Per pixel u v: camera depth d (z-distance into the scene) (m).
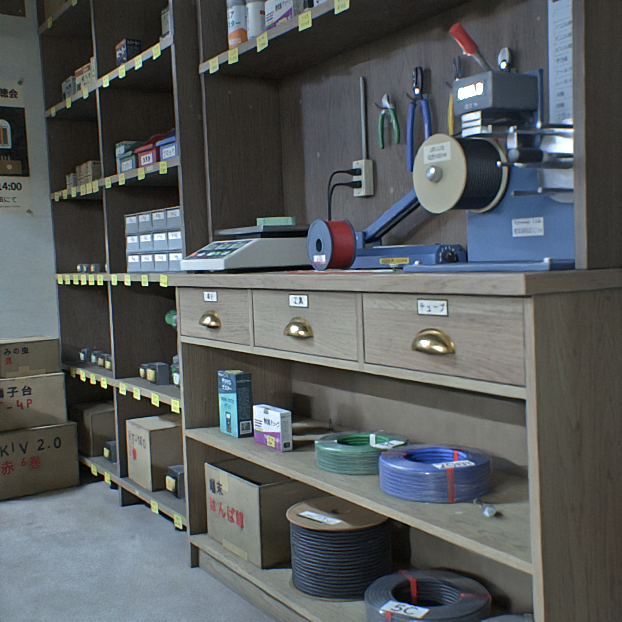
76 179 3.302
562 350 1.224
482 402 1.779
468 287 1.271
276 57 2.145
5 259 3.325
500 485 1.631
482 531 1.372
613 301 1.277
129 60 2.722
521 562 1.245
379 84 2.009
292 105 2.349
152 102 2.922
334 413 2.267
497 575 1.777
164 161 2.384
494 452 1.758
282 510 2.052
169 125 2.956
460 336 1.325
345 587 1.831
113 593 2.158
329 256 1.742
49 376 3.146
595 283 1.250
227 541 2.177
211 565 2.235
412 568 1.998
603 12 1.240
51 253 3.414
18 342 3.112
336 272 1.689
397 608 1.609
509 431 1.718
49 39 3.368
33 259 3.379
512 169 1.469
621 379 1.291
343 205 2.168
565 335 1.227
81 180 3.227
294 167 2.361
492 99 1.358
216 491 2.217
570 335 1.232
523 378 1.217
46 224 3.402
